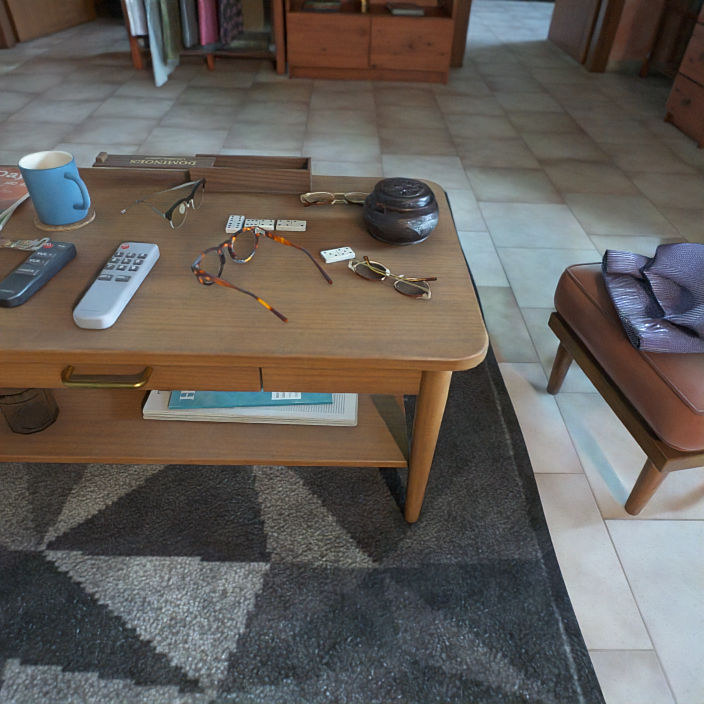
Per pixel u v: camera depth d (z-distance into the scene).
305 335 0.713
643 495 0.985
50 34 3.748
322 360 0.689
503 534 0.983
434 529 0.986
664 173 2.306
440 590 0.901
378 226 0.868
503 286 1.605
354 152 2.345
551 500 1.048
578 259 1.739
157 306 0.748
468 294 0.800
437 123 2.673
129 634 0.830
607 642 0.854
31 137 2.330
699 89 2.516
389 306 0.769
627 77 3.485
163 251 0.856
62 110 2.601
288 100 2.853
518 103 2.972
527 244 1.798
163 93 2.859
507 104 2.951
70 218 0.892
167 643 0.823
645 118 2.862
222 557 0.930
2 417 0.950
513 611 0.879
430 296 0.792
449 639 0.843
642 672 0.823
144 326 0.714
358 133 2.524
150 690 0.775
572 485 1.077
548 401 1.251
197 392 0.980
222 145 2.349
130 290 0.752
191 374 0.760
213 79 3.088
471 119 2.738
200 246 0.872
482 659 0.823
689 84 2.589
